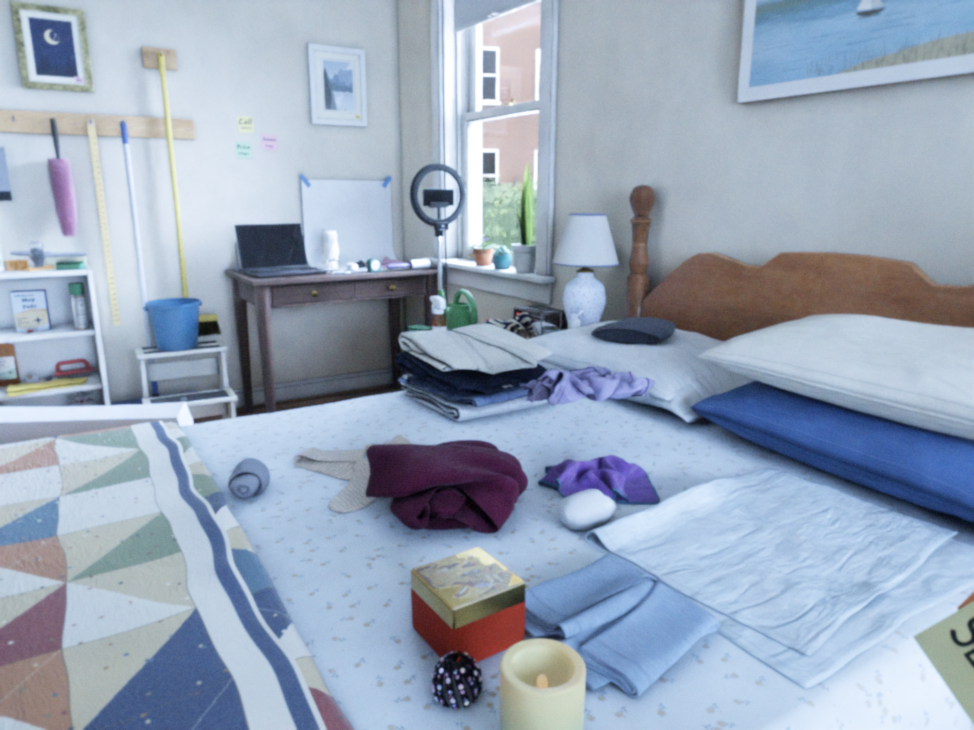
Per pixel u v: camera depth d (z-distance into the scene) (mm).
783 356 1279
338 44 3503
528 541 1035
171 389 3415
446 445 1177
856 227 1700
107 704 678
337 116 3555
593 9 2383
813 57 1713
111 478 1216
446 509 1042
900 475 1106
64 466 1269
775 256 1820
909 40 1523
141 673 722
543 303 2821
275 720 656
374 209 3766
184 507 1092
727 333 1982
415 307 3881
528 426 1542
